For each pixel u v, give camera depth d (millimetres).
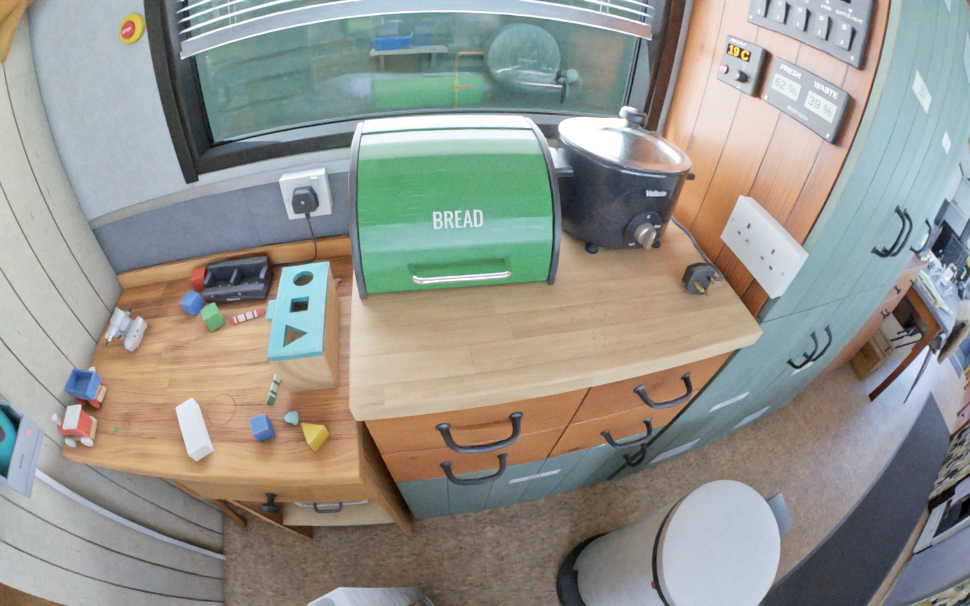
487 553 947
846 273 458
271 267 666
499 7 470
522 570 908
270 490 454
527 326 447
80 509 327
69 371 411
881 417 1151
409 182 424
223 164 544
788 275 392
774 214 427
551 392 409
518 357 414
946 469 631
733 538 458
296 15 410
